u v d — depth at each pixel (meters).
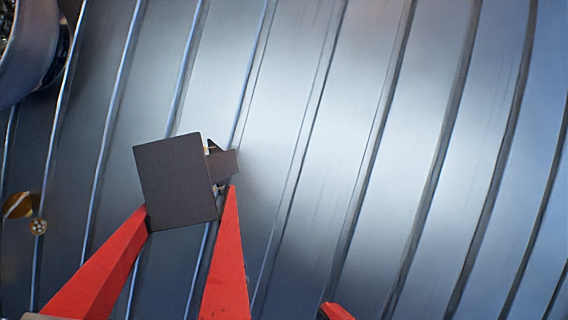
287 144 0.250
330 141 0.247
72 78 0.273
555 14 0.225
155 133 0.259
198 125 0.255
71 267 0.272
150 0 0.253
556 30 0.226
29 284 0.278
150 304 0.267
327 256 0.252
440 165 0.243
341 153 0.247
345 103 0.245
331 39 0.255
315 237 0.252
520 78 0.239
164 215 0.146
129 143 0.261
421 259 0.246
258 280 0.258
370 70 0.242
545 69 0.229
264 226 0.255
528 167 0.235
